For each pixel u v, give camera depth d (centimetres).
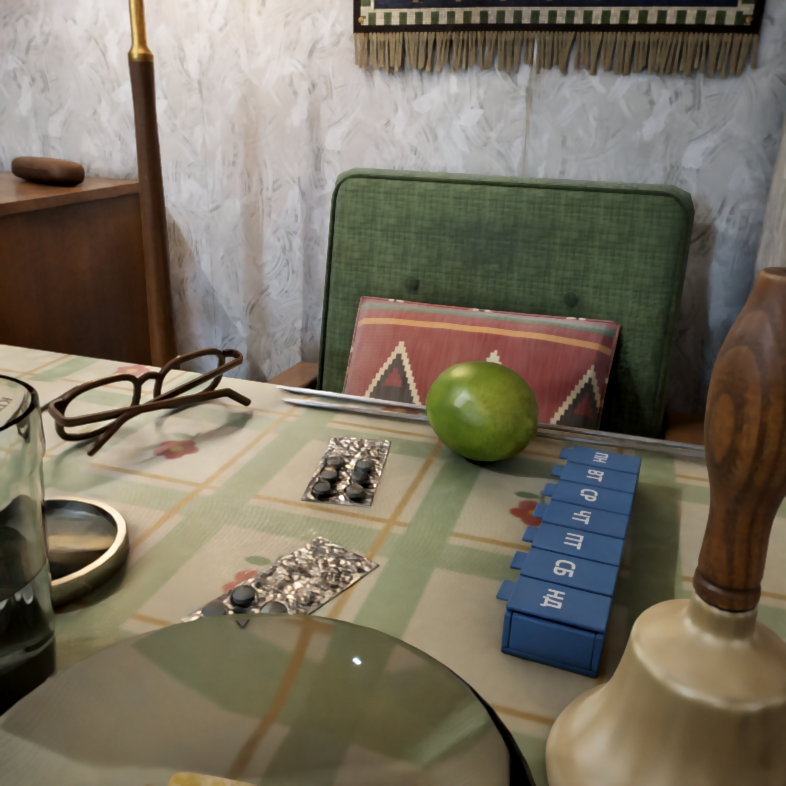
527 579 29.6
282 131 121.3
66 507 36.6
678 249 97.0
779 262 88.5
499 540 36.0
